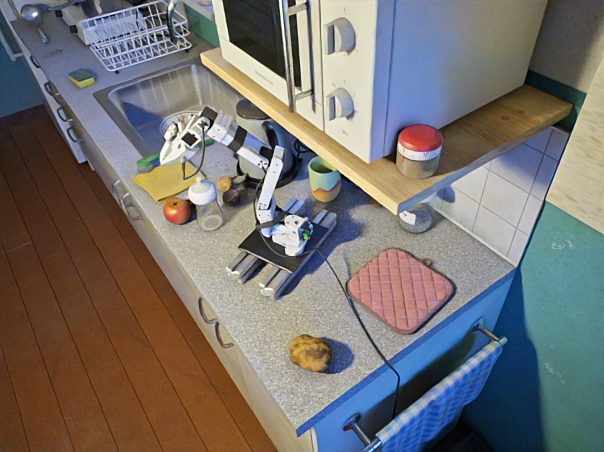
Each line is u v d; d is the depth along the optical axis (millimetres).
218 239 1205
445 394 1037
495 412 1476
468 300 1035
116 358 2009
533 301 1120
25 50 2434
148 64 1917
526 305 1146
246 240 1134
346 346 970
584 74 786
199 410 1830
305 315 1028
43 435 1796
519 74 817
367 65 608
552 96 841
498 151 754
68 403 1879
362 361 945
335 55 656
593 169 500
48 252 2468
